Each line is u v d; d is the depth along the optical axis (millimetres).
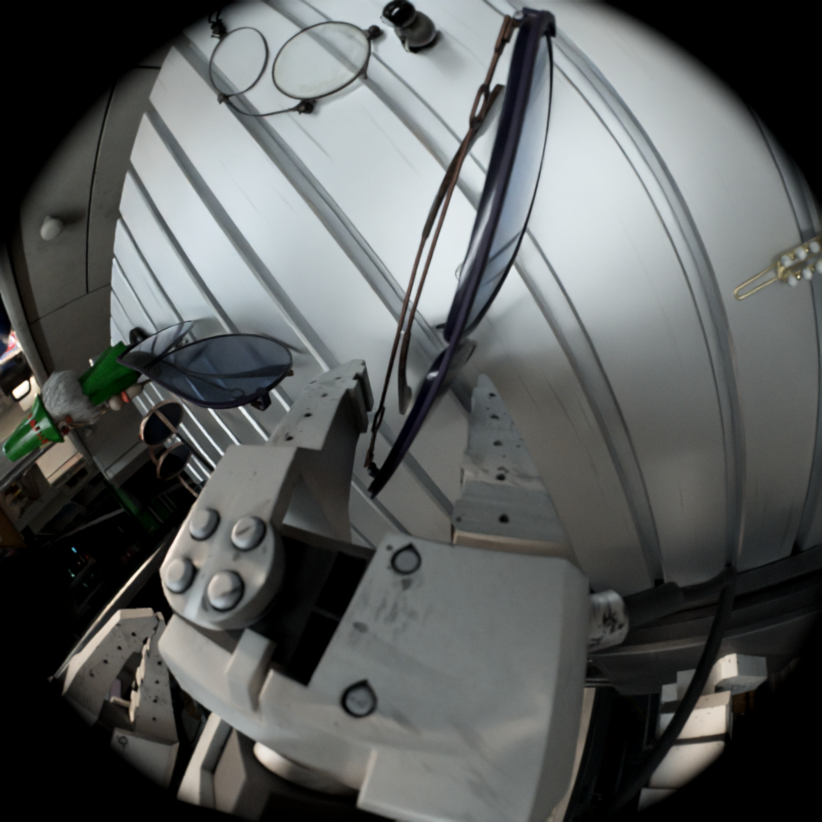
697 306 73
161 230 139
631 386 98
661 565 154
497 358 114
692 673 116
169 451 264
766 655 85
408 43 51
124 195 131
